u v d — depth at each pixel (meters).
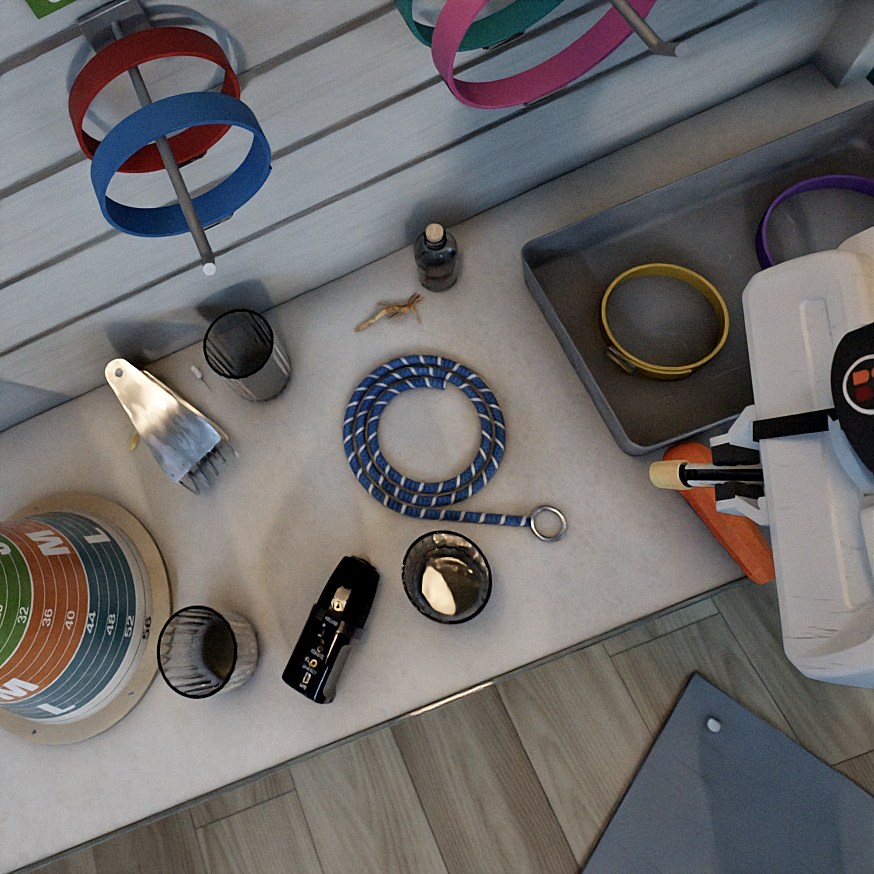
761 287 0.443
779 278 0.432
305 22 0.517
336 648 0.642
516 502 0.711
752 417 0.440
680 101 0.779
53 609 0.633
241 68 0.532
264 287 0.807
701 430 0.650
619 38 0.483
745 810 1.180
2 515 0.838
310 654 0.645
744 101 0.804
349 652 0.692
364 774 1.336
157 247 0.679
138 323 0.780
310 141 0.624
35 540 0.663
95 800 0.705
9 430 0.876
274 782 1.366
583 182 0.815
